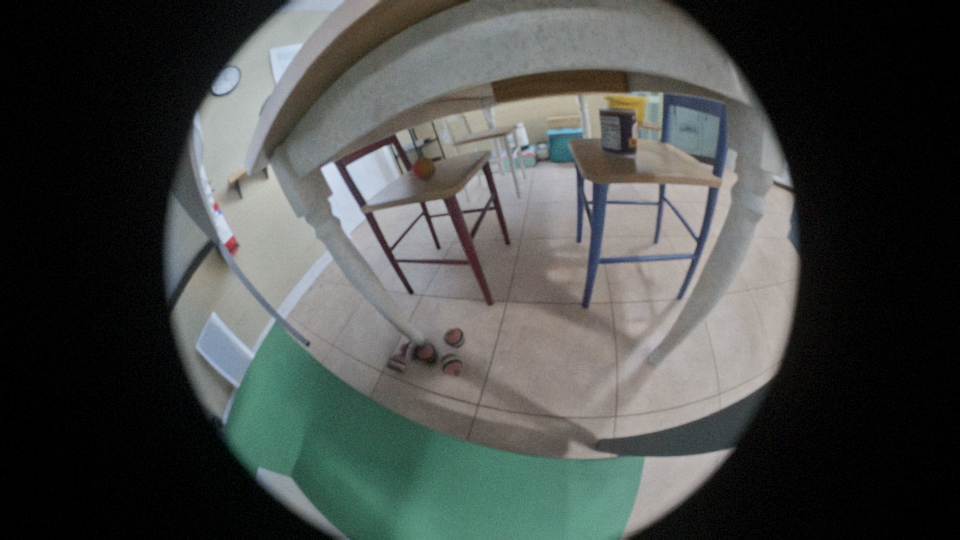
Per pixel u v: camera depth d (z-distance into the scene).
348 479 0.171
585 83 0.470
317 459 0.193
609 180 0.340
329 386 0.359
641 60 0.080
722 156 0.196
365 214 0.628
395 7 0.065
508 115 2.057
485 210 0.726
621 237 0.820
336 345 0.752
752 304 0.281
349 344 0.745
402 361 0.603
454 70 0.137
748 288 0.331
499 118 2.108
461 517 0.128
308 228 1.272
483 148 2.423
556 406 0.421
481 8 0.087
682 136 1.163
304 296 1.168
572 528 0.076
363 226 1.841
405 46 0.121
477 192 1.634
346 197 1.737
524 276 0.814
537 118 1.991
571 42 0.095
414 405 0.505
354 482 0.169
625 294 0.607
